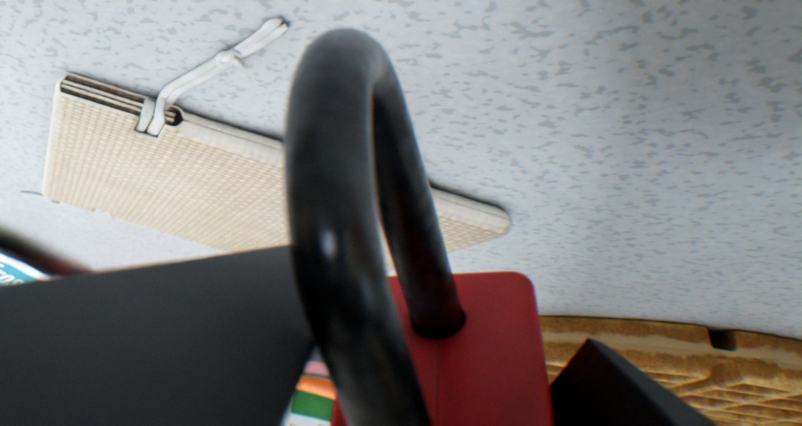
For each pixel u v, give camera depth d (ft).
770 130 0.297
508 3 0.284
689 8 0.249
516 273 0.225
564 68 0.310
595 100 0.324
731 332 0.562
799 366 0.526
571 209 0.441
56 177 0.651
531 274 0.579
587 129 0.349
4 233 1.127
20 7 0.418
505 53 0.315
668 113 0.314
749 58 0.261
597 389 0.181
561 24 0.284
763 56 0.257
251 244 0.658
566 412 0.192
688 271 0.476
